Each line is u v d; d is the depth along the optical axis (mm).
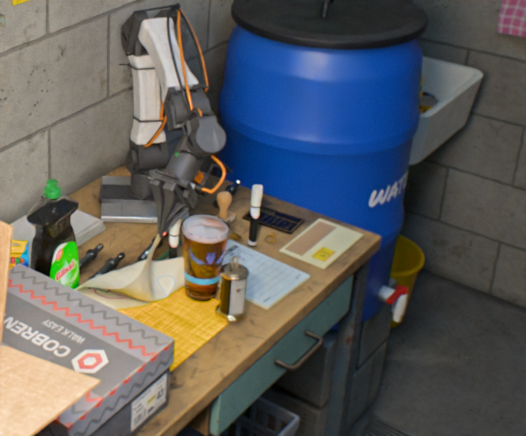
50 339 1533
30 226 2064
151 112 2072
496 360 2982
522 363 2967
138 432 1527
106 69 2218
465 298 3279
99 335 1539
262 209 2146
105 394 1413
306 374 2503
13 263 1867
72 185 2244
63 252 1757
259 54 2283
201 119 1768
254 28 2263
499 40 3002
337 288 1935
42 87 2066
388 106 2233
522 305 3223
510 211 3150
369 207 2333
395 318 2491
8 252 1299
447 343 3063
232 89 2389
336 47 2160
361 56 2189
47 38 2034
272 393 2590
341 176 2281
